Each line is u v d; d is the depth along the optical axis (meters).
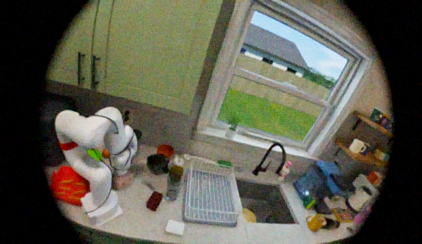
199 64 0.590
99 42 0.516
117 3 0.468
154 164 0.882
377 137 1.318
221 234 0.735
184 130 1.092
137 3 0.478
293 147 1.350
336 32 0.852
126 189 0.776
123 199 0.723
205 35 0.543
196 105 1.009
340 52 1.016
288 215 1.040
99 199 0.556
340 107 1.145
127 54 0.556
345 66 1.086
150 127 1.059
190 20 0.522
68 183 0.664
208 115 1.050
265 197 1.286
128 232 0.604
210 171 1.104
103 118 0.445
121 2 0.469
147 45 0.549
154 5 0.487
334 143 1.273
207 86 0.966
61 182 0.640
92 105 0.947
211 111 1.049
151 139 1.106
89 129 0.402
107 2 0.455
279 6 0.830
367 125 1.229
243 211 1.100
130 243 0.677
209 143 1.176
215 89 0.965
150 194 0.802
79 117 0.420
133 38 0.532
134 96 0.629
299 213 1.004
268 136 1.279
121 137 0.539
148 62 0.578
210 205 0.863
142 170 0.919
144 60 0.573
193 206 0.824
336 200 1.196
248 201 1.241
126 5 0.476
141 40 0.538
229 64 0.975
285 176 1.235
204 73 0.926
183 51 0.571
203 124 1.078
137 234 0.611
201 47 0.562
